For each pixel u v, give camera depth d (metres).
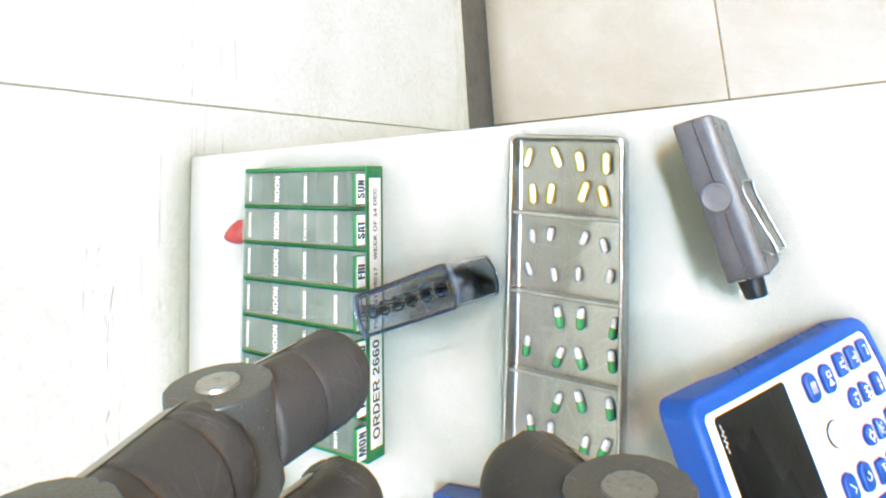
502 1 1.377
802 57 1.033
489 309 0.495
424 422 0.511
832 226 0.374
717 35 1.117
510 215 0.480
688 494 0.088
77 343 0.595
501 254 0.496
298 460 0.577
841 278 0.367
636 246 0.439
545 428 0.451
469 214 0.517
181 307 0.692
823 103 0.387
